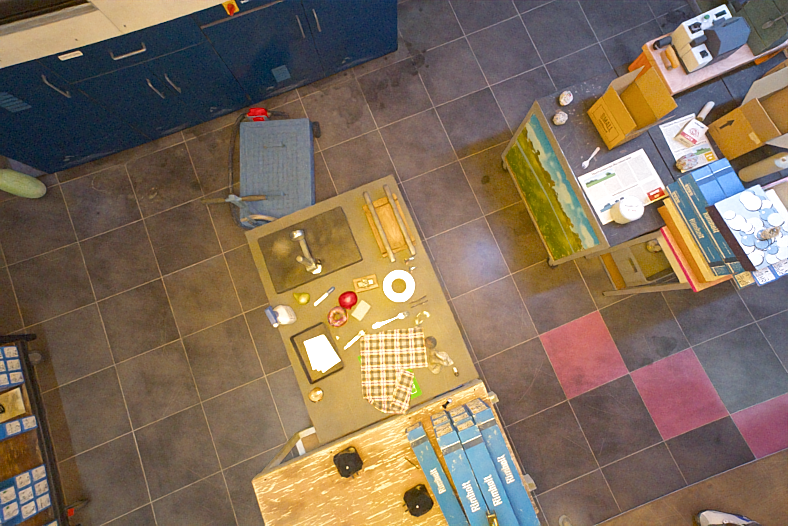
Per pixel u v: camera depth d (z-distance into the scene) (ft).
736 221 4.767
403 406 5.218
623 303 8.069
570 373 7.846
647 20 9.099
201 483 7.538
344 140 8.666
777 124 5.881
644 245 7.620
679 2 9.158
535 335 7.970
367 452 5.183
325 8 6.929
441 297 5.480
